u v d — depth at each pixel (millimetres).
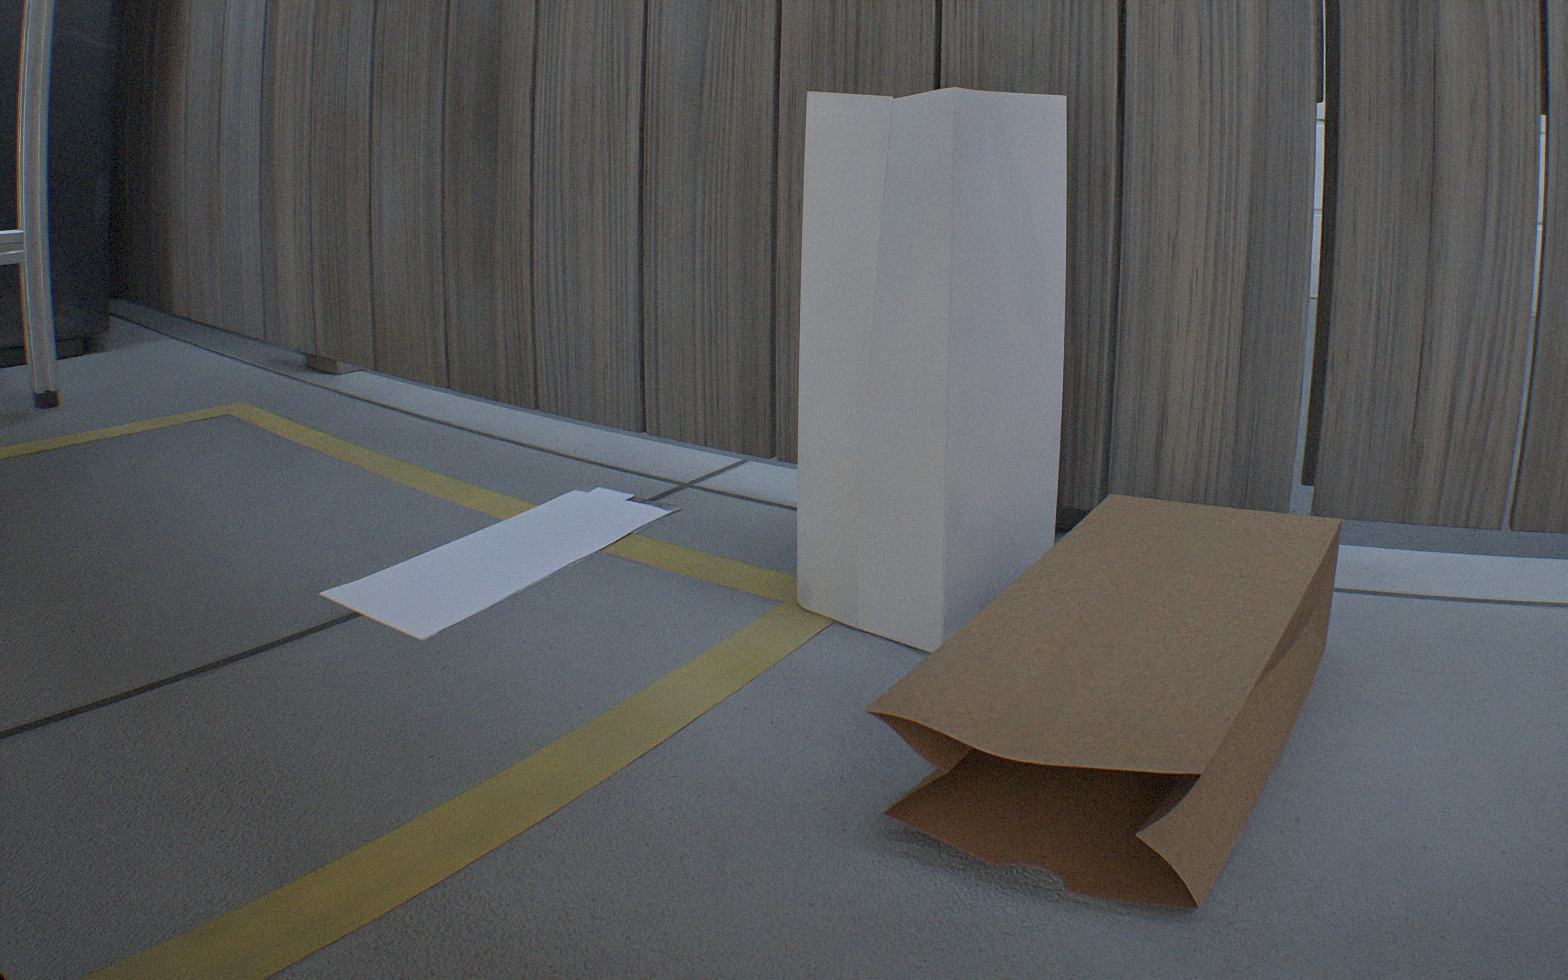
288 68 1203
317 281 1192
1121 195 814
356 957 287
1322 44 719
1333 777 456
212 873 308
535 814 416
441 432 1056
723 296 910
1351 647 606
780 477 983
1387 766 459
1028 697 434
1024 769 478
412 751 451
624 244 955
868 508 644
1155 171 745
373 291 1136
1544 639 577
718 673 583
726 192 902
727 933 349
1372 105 674
